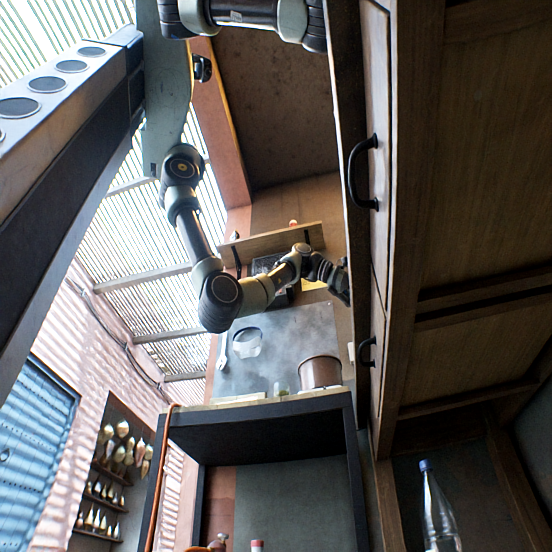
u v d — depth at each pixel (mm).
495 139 363
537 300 535
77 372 4071
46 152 447
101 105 610
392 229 434
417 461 1143
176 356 6042
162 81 845
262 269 1844
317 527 1094
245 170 2308
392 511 969
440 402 821
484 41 293
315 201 2220
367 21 350
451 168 392
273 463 1277
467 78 318
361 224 614
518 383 786
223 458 1234
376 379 805
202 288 770
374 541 1021
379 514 1005
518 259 498
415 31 267
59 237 521
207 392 1546
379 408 833
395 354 619
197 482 1252
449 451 1129
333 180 2318
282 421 990
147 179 3489
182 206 868
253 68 1900
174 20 620
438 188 412
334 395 973
